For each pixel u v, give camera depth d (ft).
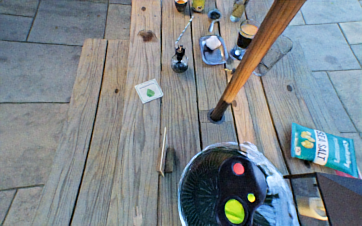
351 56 6.131
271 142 2.208
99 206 2.679
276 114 2.375
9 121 4.607
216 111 2.086
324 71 5.851
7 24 5.815
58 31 5.878
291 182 1.663
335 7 7.073
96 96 3.414
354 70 5.906
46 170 4.188
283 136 2.251
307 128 2.200
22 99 4.855
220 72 2.617
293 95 2.514
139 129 2.169
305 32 6.531
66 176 2.823
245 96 2.467
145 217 1.804
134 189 1.896
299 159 2.145
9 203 3.934
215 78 2.566
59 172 2.842
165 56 2.682
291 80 2.620
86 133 3.107
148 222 1.789
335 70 5.894
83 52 3.824
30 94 4.924
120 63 3.775
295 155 2.082
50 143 4.431
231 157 1.418
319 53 6.147
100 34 5.969
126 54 3.885
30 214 3.859
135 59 2.619
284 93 2.521
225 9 3.187
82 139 3.062
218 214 1.250
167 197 1.883
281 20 0.969
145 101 2.328
